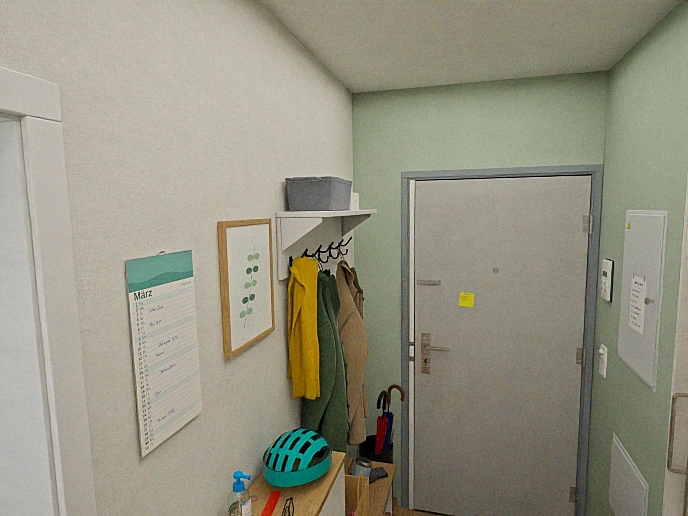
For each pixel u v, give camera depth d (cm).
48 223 67.4
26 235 65.6
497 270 235.7
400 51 182.5
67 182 72.2
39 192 65.9
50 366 68.3
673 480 144.5
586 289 226.8
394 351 259.1
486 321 241.1
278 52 151.3
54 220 68.4
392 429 265.2
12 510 73.3
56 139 68.5
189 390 103.8
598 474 217.6
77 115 73.8
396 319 256.5
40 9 67.1
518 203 229.5
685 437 142.0
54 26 69.4
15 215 65.5
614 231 200.3
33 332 67.3
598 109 215.9
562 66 205.8
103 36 78.8
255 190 136.5
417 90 238.2
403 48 179.1
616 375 194.5
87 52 75.5
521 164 228.3
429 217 242.9
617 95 199.5
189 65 103.2
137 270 87.1
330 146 210.7
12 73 61.7
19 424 70.5
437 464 258.4
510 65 203.1
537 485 243.9
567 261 226.4
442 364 250.6
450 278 243.7
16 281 67.0
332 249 210.2
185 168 102.4
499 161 231.1
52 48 69.2
